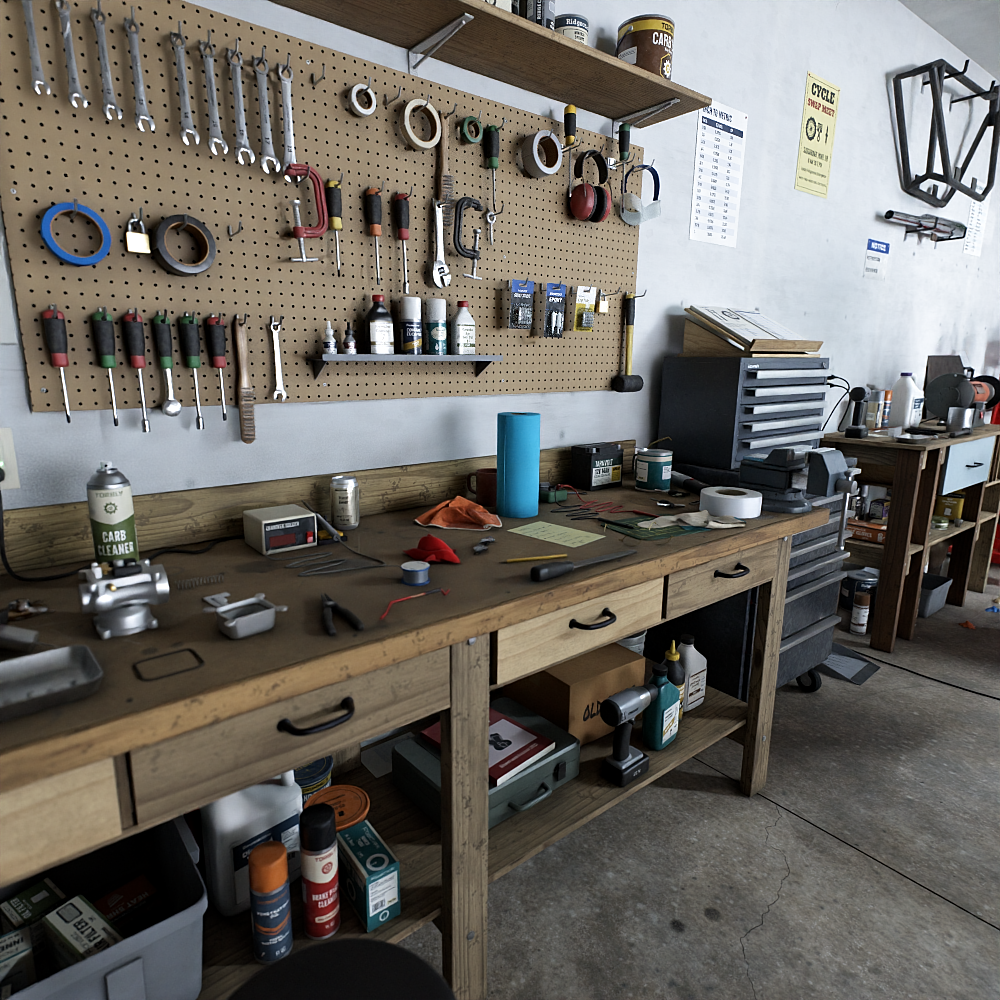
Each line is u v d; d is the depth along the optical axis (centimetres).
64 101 117.0
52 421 125.7
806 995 139.2
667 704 178.5
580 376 209.5
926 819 191.9
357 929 124.5
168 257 125.9
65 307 122.1
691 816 191.3
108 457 132.5
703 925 155.3
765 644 188.7
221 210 135.6
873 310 336.1
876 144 306.9
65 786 78.8
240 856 124.9
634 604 144.0
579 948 148.9
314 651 92.8
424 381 173.3
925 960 147.8
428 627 101.3
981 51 344.6
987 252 420.9
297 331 149.7
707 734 188.7
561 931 153.1
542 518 168.9
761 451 225.3
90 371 126.2
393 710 107.5
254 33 133.9
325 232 149.8
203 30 128.3
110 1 118.8
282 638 96.9
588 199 188.0
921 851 179.6
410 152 159.5
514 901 161.2
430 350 166.4
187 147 129.9
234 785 92.3
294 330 149.3
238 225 138.1
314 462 160.2
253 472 151.3
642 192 215.5
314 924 121.6
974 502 343.0
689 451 226.8
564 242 195.3
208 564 130.2
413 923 125.8
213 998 111.5
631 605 143.3
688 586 156.2
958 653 298.8
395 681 106.7
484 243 177.5
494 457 193.2
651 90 179.4
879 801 199.1
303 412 156.2
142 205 126.9
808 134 269.8
